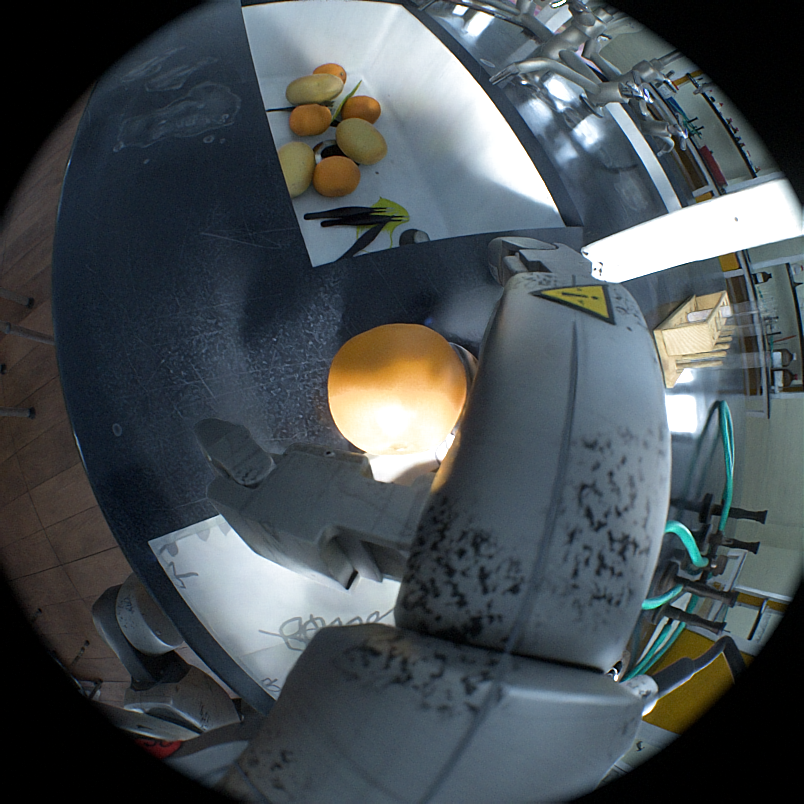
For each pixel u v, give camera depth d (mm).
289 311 157
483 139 288
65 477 614
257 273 151
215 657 129
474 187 340
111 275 119
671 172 429
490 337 57
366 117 345
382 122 388
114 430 121
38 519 527
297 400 158
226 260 145
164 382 133
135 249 124
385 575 70
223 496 66
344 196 369
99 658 524
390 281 177
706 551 420
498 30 251
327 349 164
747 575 1264
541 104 248
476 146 302
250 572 144
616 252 210
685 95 875
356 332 169
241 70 136
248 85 140
